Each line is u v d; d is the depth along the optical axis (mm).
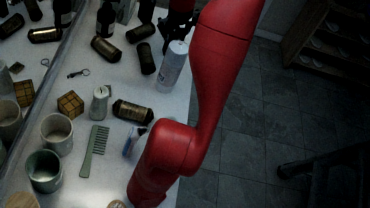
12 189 752
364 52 1878
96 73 997
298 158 1680
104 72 1002
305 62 2037
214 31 425
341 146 1740
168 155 500
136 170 643
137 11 1200
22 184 762
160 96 958
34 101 866
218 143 1723
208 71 444
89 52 1051
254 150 1704
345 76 1998
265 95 1960
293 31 2081
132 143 749
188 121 1804
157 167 530
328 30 1746
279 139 1757
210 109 467
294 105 1924
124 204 738
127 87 971
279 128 1806
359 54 1904
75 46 1064
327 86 2054
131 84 979
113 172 799
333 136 1785
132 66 1025
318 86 2046
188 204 1499
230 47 422
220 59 430
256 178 1597
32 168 758
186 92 973
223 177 1596
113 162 816
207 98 464
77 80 975
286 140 1754
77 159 815
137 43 1092
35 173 777
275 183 1580
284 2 2023
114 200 742
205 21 436
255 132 1780
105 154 829
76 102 857
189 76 1015
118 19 1134
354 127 1837
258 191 1550
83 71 999
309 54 2060
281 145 1731
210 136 481
